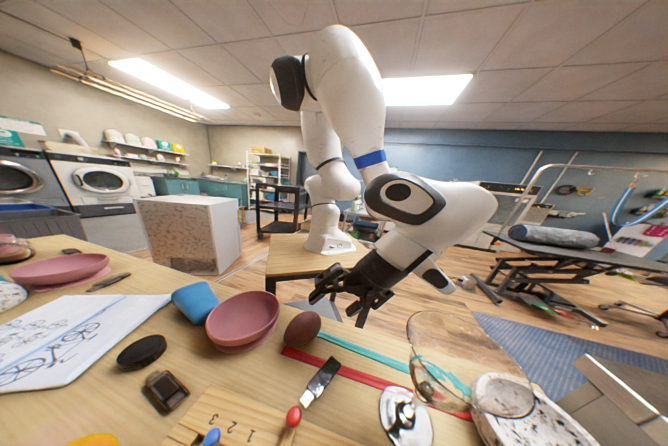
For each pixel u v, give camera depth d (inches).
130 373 9.08
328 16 46.14
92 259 17.45
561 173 104.75
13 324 10.48
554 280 51.84
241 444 6.70
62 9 52.90
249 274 58.82
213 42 59.81
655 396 7.39
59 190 86.05
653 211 43.59
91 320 11.64
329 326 13.44
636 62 49.94
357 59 8.74
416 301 53.83
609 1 36.37
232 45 60.26
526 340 42.62
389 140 125.90
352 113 9.79
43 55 78.81
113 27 57.87
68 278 14.40
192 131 156.82
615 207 45.70
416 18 44.03
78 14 54.11
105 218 99.78
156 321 12.28
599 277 90.10
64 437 6.79
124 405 7.87
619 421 7.60
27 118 87.05
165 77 85.96
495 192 99.24
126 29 58.14
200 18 50.90
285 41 56.04
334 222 23.84
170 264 51.98
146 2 47.68
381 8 42.66
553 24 42.11
